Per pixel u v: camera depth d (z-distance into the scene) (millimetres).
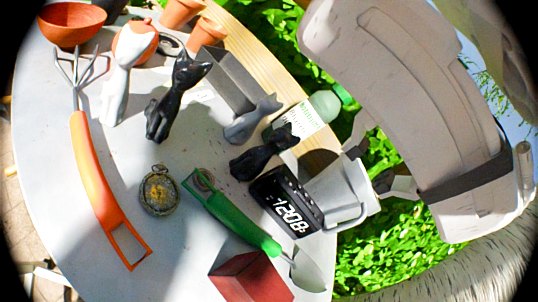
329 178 331
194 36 306
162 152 176
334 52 73
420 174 71
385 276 760
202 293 123
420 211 567
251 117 270
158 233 127
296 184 270
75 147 66
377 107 75
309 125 343
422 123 57
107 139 115
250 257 154
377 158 570
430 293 163
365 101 79
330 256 365
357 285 868
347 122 542
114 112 114
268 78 433
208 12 373
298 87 421
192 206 177
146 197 126
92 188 72
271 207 263
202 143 239
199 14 381
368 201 272
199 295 119
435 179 63
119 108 118
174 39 283
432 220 543
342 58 72
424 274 242
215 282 134
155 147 170
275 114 470
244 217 197
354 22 52
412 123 62
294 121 348
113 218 79
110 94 96
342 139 606
